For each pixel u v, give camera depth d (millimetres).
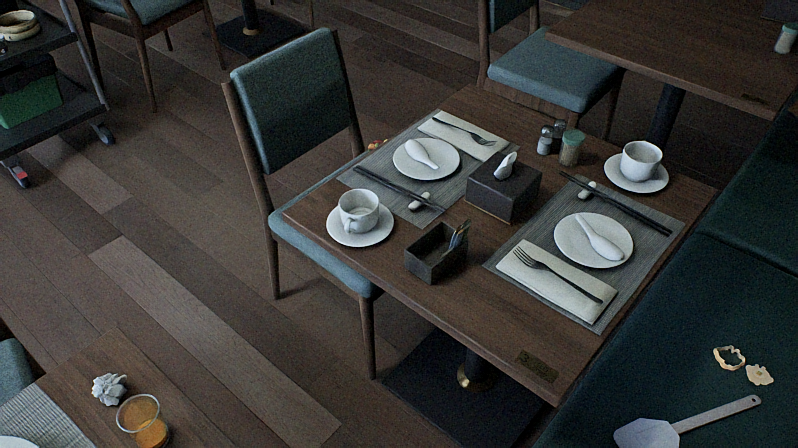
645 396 1324
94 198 2502
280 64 1606
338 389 1864
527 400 1807
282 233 1719
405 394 1825
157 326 2039
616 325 1115
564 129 1444
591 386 1343
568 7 3709
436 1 3785
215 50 3138
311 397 1846
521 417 1769
